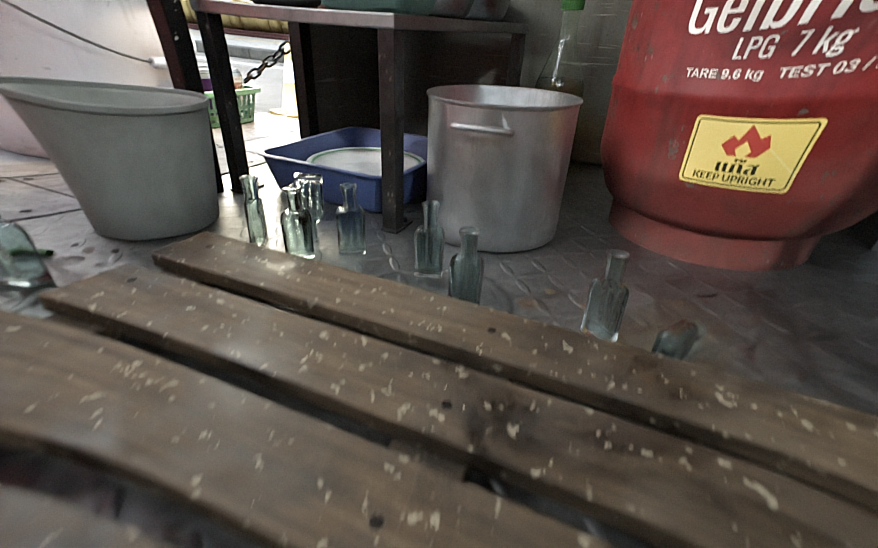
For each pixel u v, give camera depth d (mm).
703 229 505
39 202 599
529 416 270
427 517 212
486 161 484
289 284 392
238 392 277
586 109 863
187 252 436
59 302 358
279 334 329
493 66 910
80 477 263
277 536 203
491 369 321
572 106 480
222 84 604
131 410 263
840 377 368
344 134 827
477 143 479
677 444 258
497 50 894
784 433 272
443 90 577
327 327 339
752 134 436
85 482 261
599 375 306
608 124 573
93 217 510
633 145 519
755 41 414
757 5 408
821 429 278
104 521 211
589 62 830
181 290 376
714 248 519
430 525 209
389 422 265
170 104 578
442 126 499
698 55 441
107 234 518
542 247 556
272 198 662
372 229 581
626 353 328
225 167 784
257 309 356
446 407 273
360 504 217
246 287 396
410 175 631
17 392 278
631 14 527
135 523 240
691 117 459
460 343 329
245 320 343
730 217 480
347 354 313
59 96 529
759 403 291
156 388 278
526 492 260
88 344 313
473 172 494
